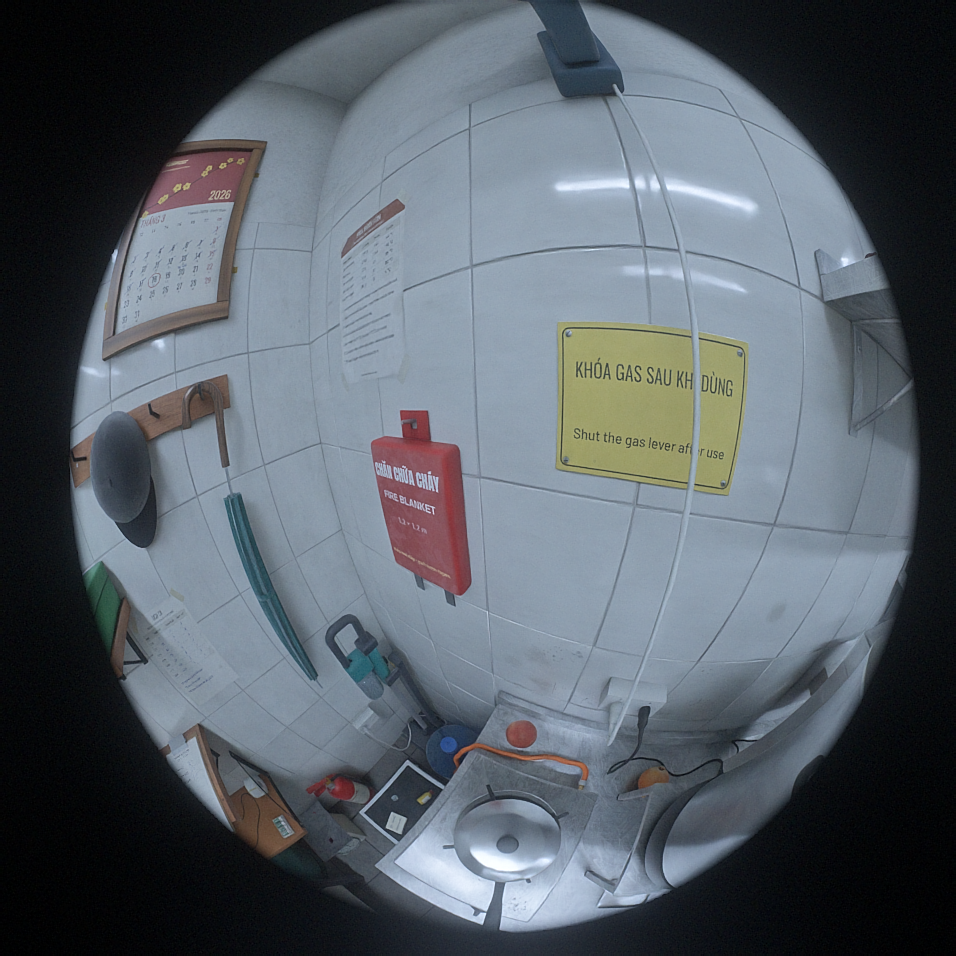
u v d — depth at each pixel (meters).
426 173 0.226
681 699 0.264
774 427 0.139
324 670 0.542
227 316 0.256
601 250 0.184
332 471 0.574
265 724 0.264
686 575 0.228
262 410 0.404
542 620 0.360
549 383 0.255
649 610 0.264
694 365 0.144
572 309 0.219
